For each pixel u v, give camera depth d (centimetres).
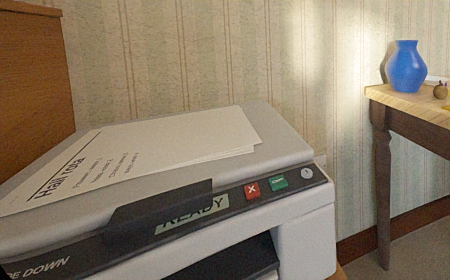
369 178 88.9
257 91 67.8
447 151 57.7
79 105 51.8
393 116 73.7
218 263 26.3
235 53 64.2
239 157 31.2
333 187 28.4
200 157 30.9
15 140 36.7
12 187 27.8
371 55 83.6
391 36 86.6
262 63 67.6
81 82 51.6
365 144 86.5
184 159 30.6
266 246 27.9
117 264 19.7
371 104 85.9
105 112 53.7
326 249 28.6
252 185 27.0
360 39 81.0
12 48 37.0
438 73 99.2
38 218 22.8
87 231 22.5
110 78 53.4
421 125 64.0
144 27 55.0
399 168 95.0
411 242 94.4
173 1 56.9
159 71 57.2
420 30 92.4
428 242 94.6
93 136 39.3
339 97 79.7
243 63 65.3
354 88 82.0
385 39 85.6
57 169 30.2
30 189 26.7
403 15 88.0
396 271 83.9
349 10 78.0
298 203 26.3
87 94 52.2
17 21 38.2
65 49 50.1
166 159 30.8
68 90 48.7
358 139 84.9
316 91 75.8
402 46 72.1
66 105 47.9
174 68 58.4
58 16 46.7
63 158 32.8
